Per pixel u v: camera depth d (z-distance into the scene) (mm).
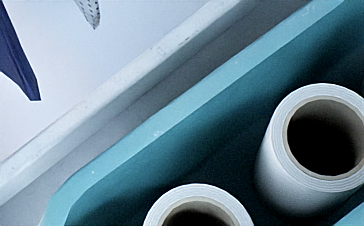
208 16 513
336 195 411
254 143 517
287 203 456
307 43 461
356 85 521
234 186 510
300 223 495
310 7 443
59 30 1040
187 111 433
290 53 456
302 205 445
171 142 451
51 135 501
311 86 424
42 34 1041
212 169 516
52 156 515
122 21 1033
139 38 1022
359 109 417
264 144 441
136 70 507
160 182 498
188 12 1025
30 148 500
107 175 429
